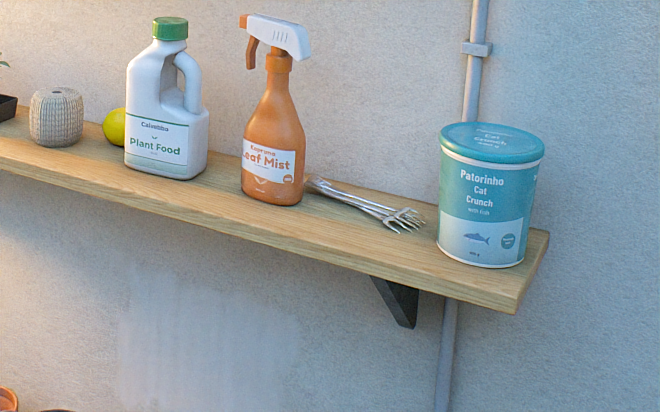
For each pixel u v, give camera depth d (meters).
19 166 1.262
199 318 1.388
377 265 1.023
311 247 1.060
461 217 1.011
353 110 1.218
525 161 0.983
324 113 1.239
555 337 1.131
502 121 1.124
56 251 1.508
